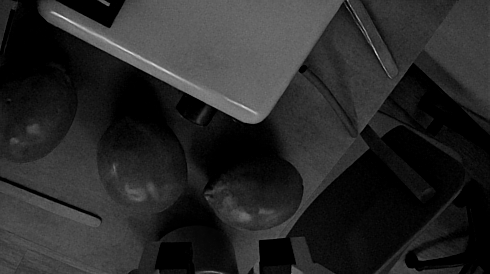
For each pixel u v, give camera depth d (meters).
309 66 0.311
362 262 0.420
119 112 0.290
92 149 0.296
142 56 0.210
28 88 0.220
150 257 0.125
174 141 0.267
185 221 0.339
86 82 0.276
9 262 1.208
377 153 0.512
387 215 0.440
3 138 0.222
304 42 0.228
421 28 0.321
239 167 0.287
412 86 1.305
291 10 0.218
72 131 0.287
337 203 0.519
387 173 0.490
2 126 0.219
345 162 0.786
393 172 0.472
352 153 0.781
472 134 1.104
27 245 1.201
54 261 1.245
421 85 1.313
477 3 0.455
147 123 0.261
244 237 0.360
